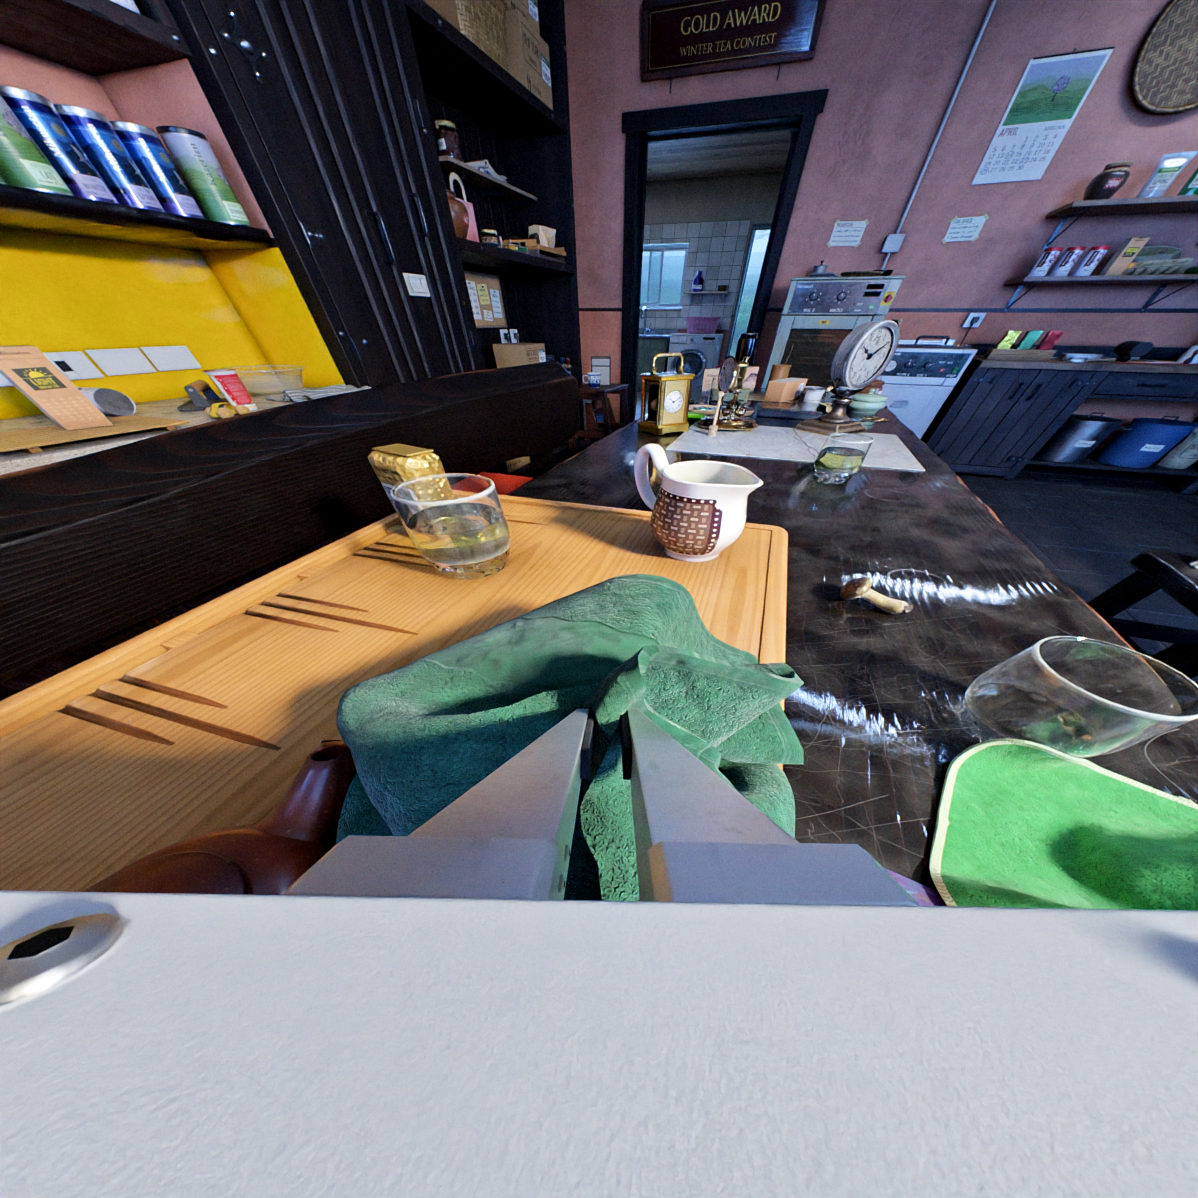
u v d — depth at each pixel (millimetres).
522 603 282
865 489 640
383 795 118
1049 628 350
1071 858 196
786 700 281
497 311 2330
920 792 227
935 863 194
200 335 1220
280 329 1287
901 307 2532
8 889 140
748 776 151
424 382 576
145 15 809
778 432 957
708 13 1912
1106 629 349
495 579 309
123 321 1074
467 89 1585
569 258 2325
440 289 1539
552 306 2536
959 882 181
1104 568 1709
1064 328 2401
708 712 134
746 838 53
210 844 114
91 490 303
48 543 280
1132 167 1931
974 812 215
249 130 941
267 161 986
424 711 145
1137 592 1051
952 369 2320
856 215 2293
